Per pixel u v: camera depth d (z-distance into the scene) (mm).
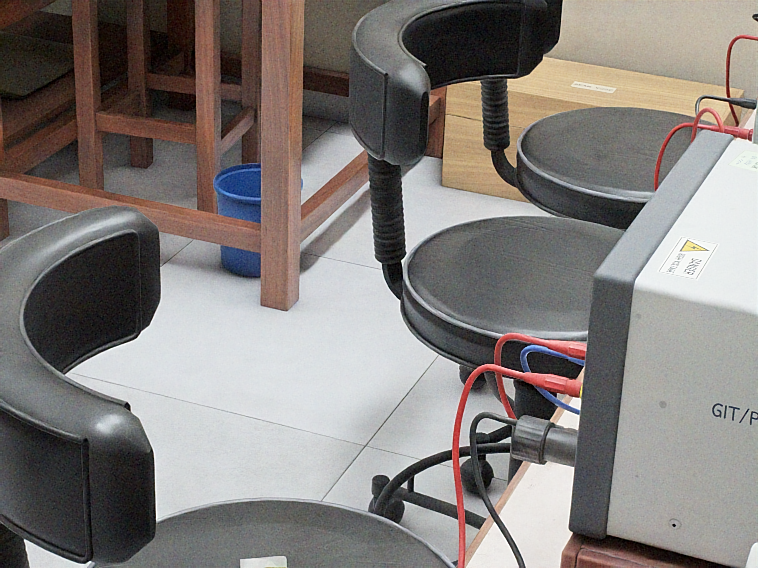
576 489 979
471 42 2286
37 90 3736
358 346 3126
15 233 3489
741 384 915
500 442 2856
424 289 2194
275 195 3137
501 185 3712
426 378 3033
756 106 1667
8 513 1320
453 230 2346
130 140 3777
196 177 3766
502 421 1042
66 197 3333
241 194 3420
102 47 3990
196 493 2694
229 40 4113
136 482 1260
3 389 1289
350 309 3250
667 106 3565
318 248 3476
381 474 2759
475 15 2271
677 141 2642
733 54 3666
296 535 1651
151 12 4162
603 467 966
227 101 4171
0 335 1351
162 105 4133
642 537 978
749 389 915
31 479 1284
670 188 1023
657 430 947
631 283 915
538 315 2131
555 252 2285
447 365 3076
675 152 2603
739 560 959
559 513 1109
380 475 2595
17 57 3892
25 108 3642
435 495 2712
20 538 1504
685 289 912
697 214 996
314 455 2802
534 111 3614
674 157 2586
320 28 4009
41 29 4086
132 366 3035
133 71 3703
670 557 986
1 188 3384
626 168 2544
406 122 2023
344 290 3318
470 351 2133
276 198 3139
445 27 2250
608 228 2370
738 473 938
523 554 1069
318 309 3246
